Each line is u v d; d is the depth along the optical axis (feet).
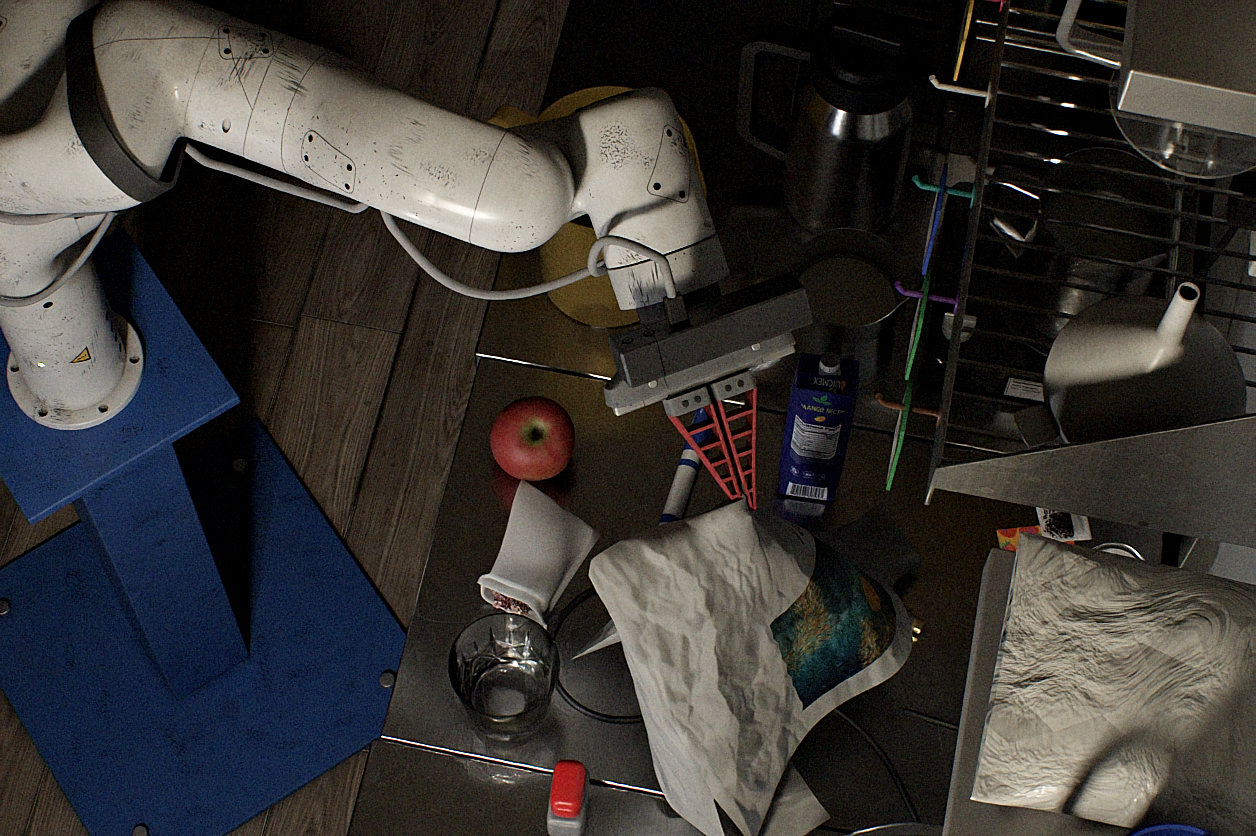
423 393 9.294
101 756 8.524
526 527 6.028
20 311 6.122
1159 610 3.691
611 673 5.964
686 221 4.791
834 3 6.853
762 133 6.500
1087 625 3.704
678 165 4.789
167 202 9.696
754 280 6.146
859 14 6.031
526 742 5.875
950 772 5.851
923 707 5.930
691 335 4.623
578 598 6.042
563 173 4.650
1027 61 6.258
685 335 4.619
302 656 8.723
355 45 10.080
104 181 4.672
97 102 4.607
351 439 9.195
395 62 10.039
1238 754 3.582
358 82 4.683
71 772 8.493
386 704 8.640
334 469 9.133
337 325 9.432
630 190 4.760
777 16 6.934
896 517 6.178
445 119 4.598
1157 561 6.127
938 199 4.662
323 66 4.747
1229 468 4.013
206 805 8.445
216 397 6.702
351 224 9.655
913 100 6.127
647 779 5.834
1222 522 4.199
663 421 6.301
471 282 9.533
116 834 8.386
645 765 5.851
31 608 8.793
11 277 5.906
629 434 6.281
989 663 3.817
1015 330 6.242
